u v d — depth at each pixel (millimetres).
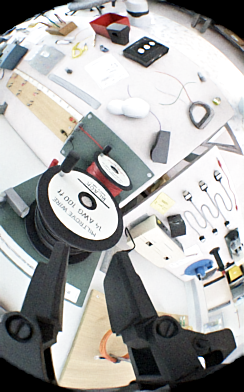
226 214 427
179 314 448
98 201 189
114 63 246
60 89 312
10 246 115
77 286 153
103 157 332
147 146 379
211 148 332
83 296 147
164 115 319
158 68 235
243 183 1008
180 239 533
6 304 106
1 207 132
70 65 254
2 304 97
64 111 347
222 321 895
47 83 296
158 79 259
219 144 656
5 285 138
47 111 350
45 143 428
